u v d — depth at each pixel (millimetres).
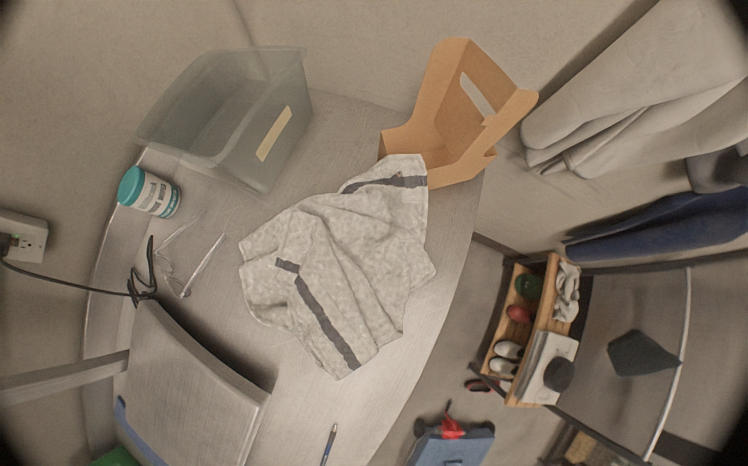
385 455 798
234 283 291
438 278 299
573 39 139
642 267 358
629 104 93
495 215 785
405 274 268
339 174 345
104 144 174
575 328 672
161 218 319
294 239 276
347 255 281
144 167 266
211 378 186
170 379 176
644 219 242
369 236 299
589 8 84
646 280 364
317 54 398
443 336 1042
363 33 312
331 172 346
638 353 230
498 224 845
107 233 211
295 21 313
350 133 369
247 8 282
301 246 277
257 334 270
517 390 555
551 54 184
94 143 153
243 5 273
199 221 319
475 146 209
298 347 267
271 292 283
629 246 296
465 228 321
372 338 242
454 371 976
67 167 112
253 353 260
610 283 567
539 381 509
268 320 248
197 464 126
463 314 1077
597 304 601
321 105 391
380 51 344
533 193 529
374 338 251
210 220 320
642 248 253
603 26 89
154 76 214
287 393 243
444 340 1035
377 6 246
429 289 294
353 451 212
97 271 191
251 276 281
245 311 279
